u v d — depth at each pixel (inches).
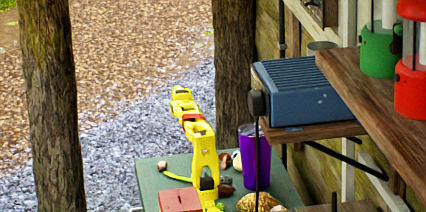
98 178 161.90
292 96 71.19
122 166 165.34
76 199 121.76
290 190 103.22
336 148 96.82
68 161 119.59
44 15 111.78
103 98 193.71
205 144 92.08
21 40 114.76
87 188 158.58
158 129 178.86
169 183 105.98
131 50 219.21
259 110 72.32
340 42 84.73
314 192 108.09
